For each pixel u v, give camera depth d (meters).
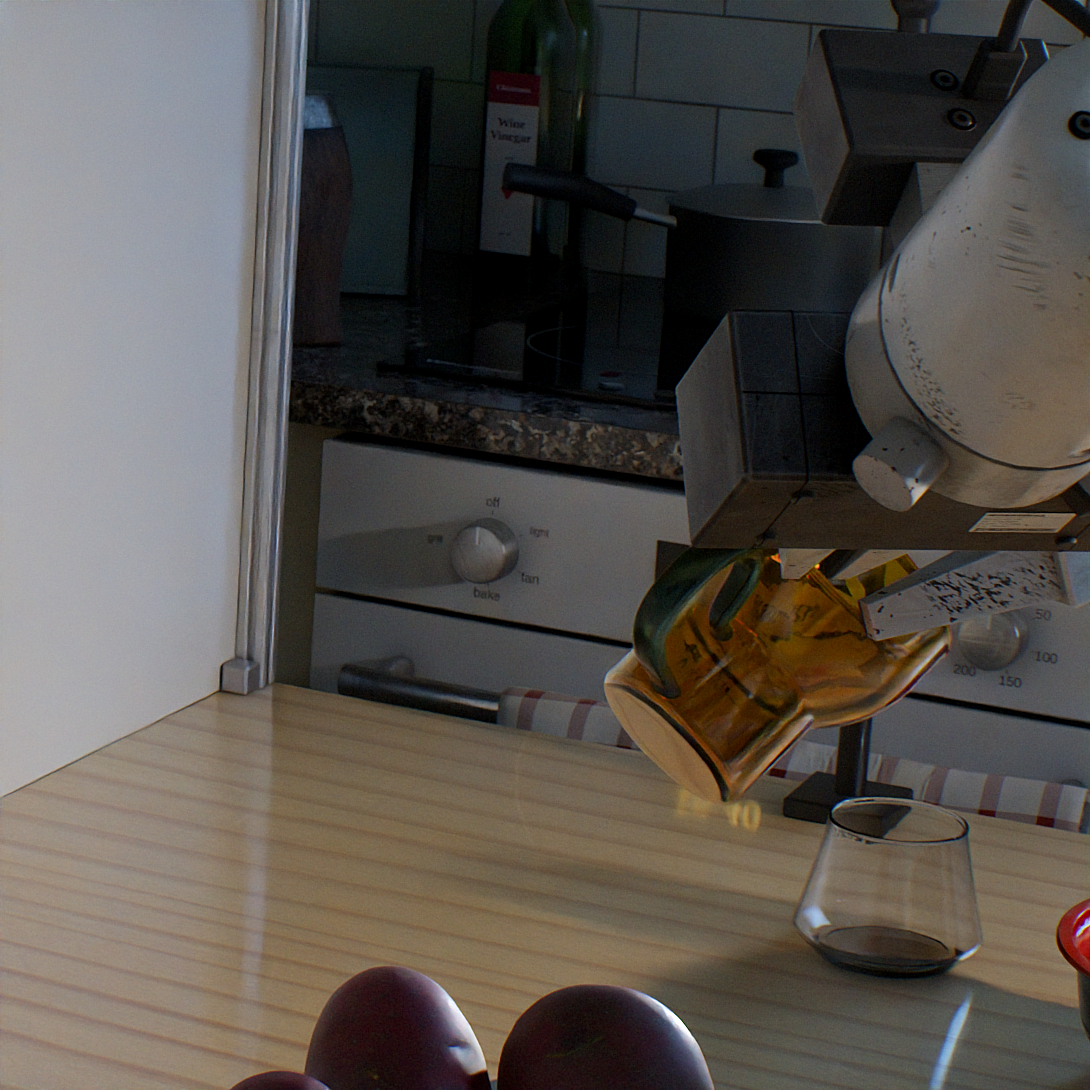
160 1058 1.394
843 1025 1.459
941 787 1.867
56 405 1.745
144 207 1.806
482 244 2.525
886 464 0.775
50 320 1.728
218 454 1.927
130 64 1.771
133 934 1.545
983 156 0.722
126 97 1.772
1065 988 1.512
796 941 1.567
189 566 1.911
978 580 0.972
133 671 1.864
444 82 2.713
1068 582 0.970
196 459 1.902
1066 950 1.360
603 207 2.390
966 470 0.783
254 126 1.916
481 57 2.693
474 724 1.919
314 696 1.965
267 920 1.572
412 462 2.088
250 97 1.907
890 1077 1.399
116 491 1.818
